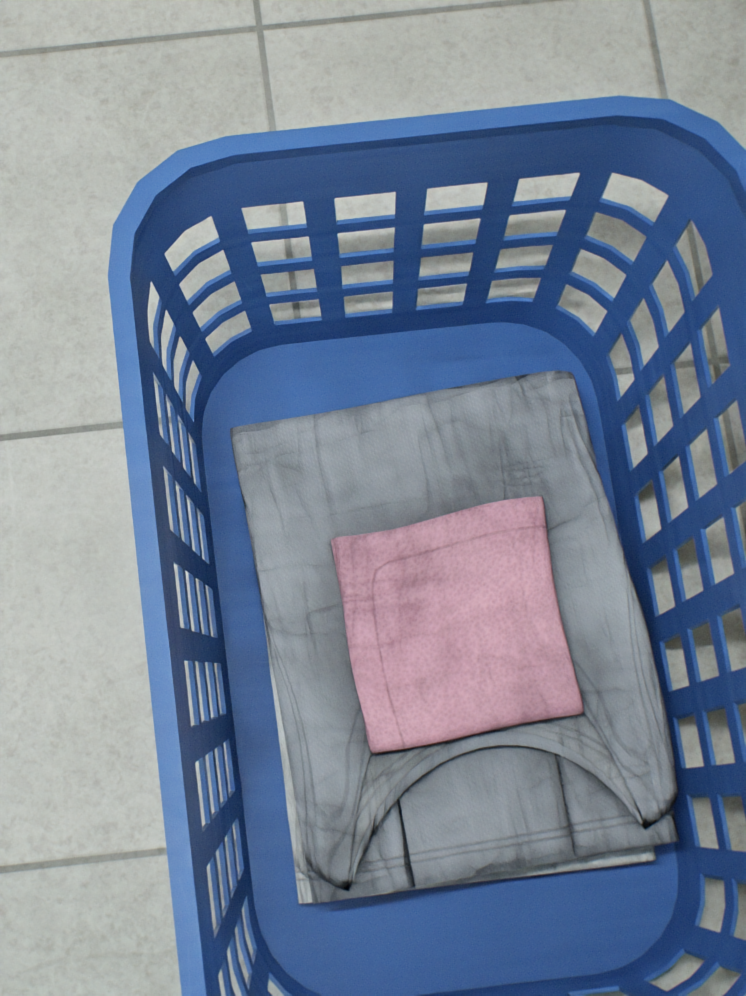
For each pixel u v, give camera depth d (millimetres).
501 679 1119
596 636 1147
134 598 1248
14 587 1250
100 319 1300
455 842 1132
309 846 1115
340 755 1129
